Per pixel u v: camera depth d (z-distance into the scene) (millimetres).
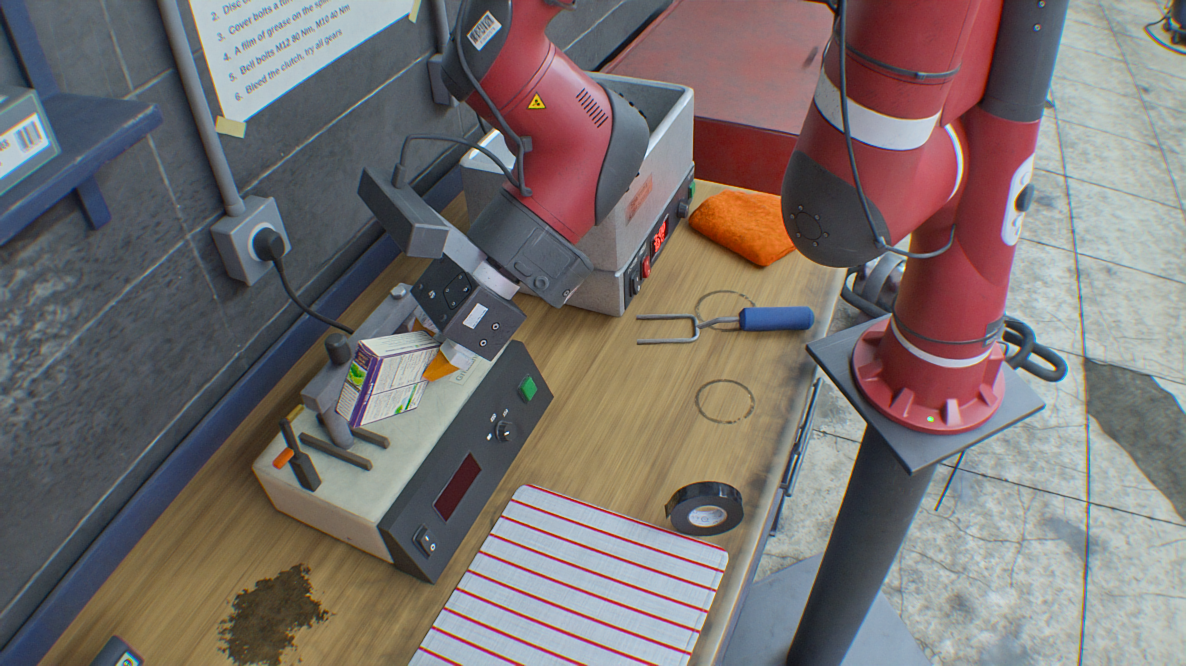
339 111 1079
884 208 647
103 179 742
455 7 1271
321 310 1119
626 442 960
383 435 856
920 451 880
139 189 792
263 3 883
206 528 881
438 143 1337
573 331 1115
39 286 694
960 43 528
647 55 1768
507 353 950
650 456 942
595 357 1074
